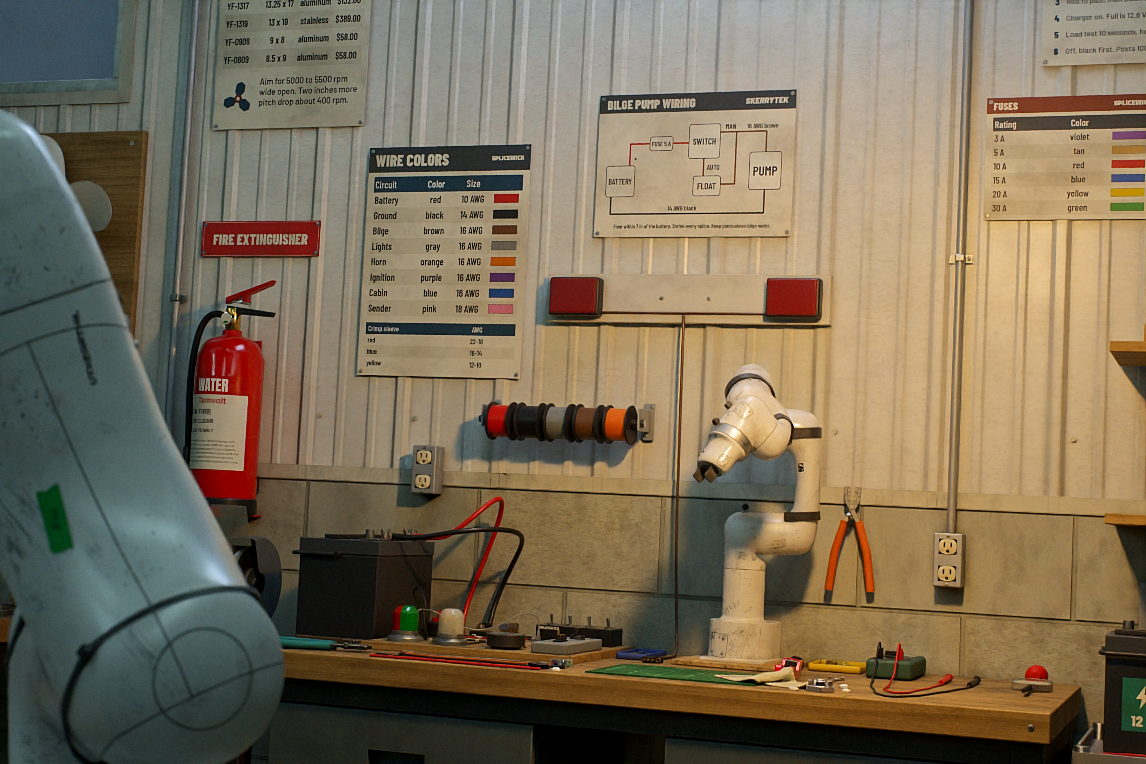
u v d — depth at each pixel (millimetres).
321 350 4043
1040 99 3551
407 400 3958
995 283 3560
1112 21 3518
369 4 4065
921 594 3550
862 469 3615
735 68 3776
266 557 3766
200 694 872
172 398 4135
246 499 3935
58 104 4325
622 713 3116
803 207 3702
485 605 3854
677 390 3756
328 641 3403
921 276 3609
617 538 3768
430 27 4020
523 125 3925
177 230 4163
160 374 4173
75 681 887
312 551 3606
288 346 4071
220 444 3912
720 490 3702
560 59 3910
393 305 3982
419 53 4016
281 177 4114
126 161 4224
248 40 4162
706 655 3585
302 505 4018
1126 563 3427
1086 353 3491
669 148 3799
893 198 3642
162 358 4175
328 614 3593
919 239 3617
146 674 866
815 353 3663
